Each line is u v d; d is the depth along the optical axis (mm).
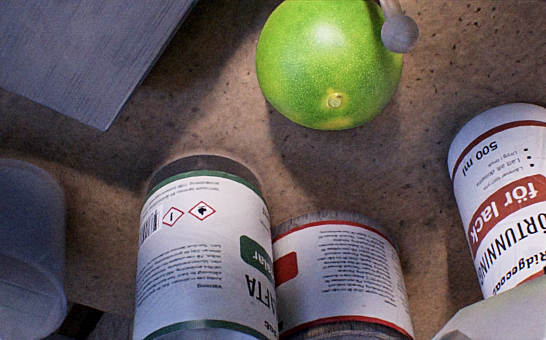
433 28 397
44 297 1437
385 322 427
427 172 460
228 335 432
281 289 449
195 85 413
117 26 339
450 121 437
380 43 348
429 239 496
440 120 436
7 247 482
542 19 396
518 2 389
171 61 403
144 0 331
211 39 396
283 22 352
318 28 343
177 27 352
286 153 445
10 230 473
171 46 397
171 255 388
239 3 383
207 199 410
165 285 377
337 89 350
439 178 463
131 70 353
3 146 431
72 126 425
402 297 455
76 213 466
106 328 1465
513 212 378
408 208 478
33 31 337
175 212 407
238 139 437
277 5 385
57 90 358
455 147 436
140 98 416
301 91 352
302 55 345
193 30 392
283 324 433
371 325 421
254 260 395
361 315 424
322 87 349
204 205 407
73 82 356
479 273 392
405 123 436
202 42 396
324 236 462
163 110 422
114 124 426
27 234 476
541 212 370
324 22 343
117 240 482
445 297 534
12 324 633
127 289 512
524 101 430
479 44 405
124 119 424
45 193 455
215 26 391
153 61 363
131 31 341
